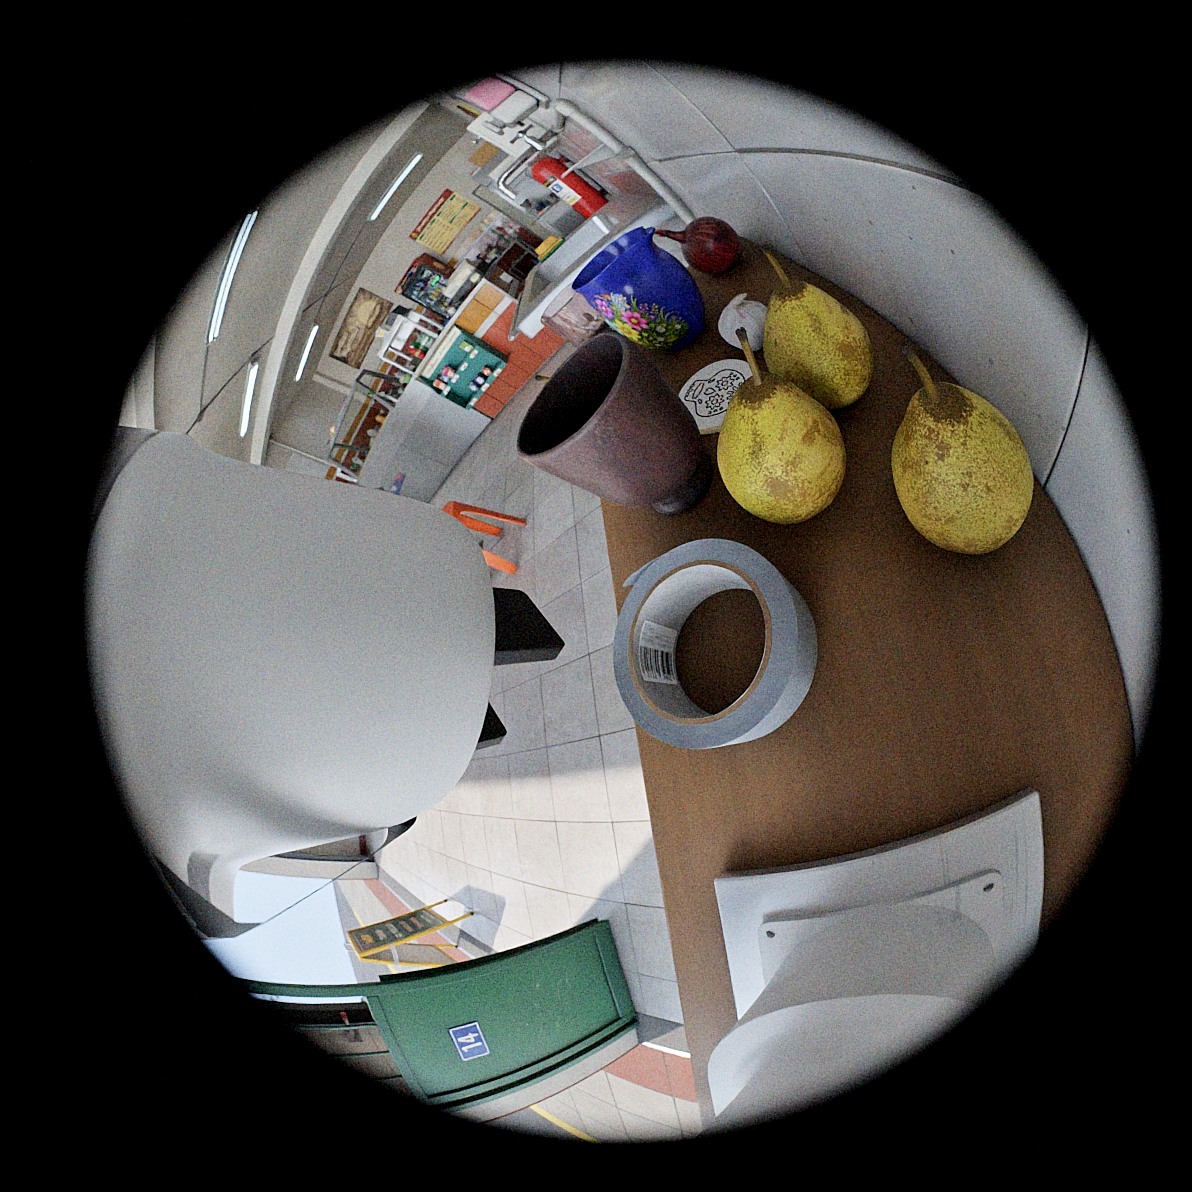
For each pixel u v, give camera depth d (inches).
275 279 57.11
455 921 58.13
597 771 50.37
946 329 4.70
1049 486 3.84
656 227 17.46
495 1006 22.82
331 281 110.62
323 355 189.00
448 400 112.57
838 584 7.20
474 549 2.07
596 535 63.76
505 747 66.83
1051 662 3.56
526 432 8.85
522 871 55.31
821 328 5.72
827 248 6.87
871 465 7.09
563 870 49.26
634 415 6.90
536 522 79.05
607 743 50.55
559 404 9.30
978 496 3.61
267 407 119.61
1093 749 2.31
